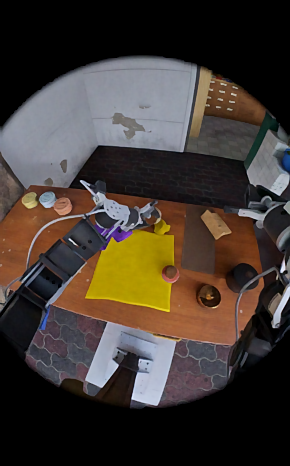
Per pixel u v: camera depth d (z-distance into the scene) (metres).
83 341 1.100
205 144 2.602
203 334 0.462
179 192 1.944
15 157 1.179
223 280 0.555
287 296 0.146
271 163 1.545
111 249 0.633
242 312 0.491
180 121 2.058
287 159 1.337
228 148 2.543
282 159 1.436
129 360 0.531
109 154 2.454
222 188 1.975
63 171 1.874
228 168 2.217
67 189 0.841
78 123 1.950
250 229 0.674
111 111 2.115
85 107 2.006
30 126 1.238
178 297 0.529
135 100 1.936
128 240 0.655
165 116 2.044
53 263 0.308
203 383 0.922
